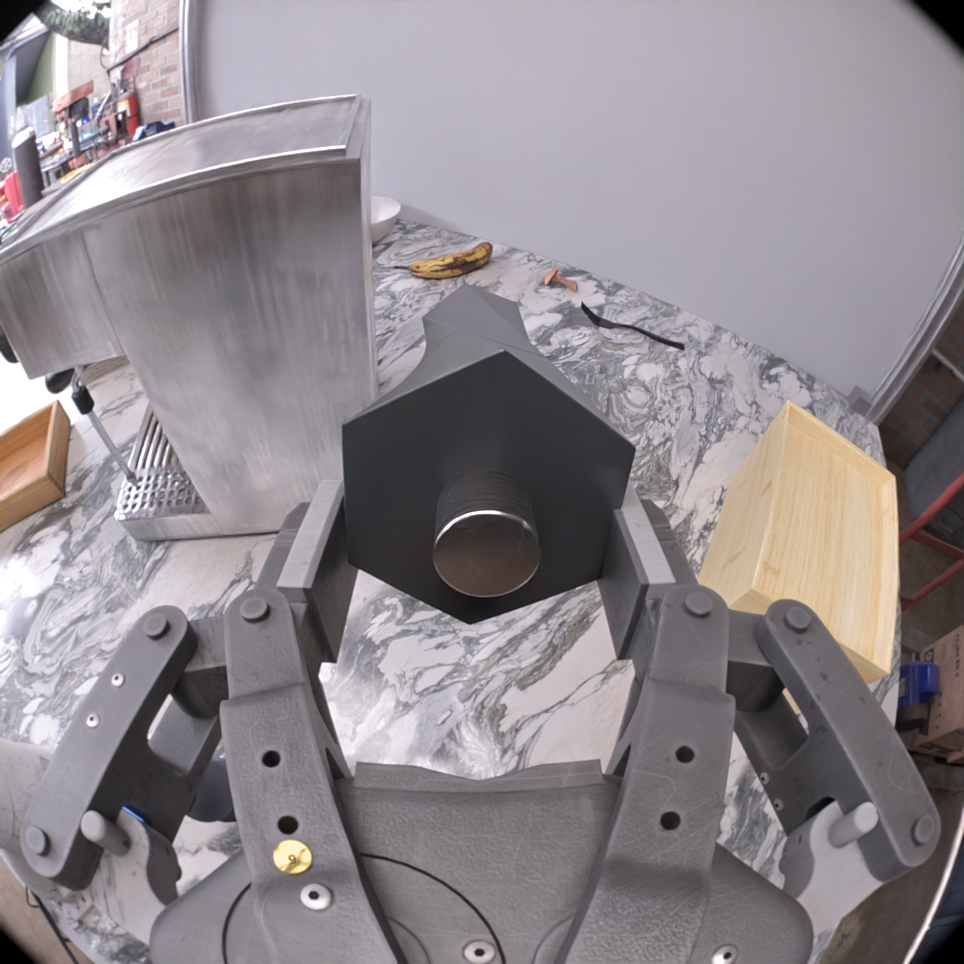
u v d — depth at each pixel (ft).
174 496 1.368
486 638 1.403
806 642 0.209
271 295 0.826
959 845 2.142
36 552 1.320
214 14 1.728
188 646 0.220
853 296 1.932
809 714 0.181
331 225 0.737
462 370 0.272
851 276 1.859
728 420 2.070
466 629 1.414
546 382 0.276
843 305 2.008
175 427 1.038
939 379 4.925
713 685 0.195
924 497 5.524
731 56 1.312
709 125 1.690
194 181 0.604
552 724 1.264
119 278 0.679
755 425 2.078
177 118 6.864
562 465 0.302
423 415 0.284
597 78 1.741
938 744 2.911
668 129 1.815
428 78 2.044
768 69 1.264
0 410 1.711
